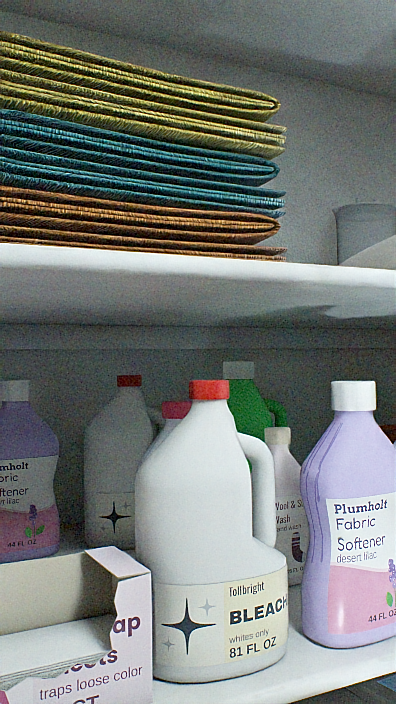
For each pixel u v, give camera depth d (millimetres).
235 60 1360
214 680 590
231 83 1366
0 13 1155
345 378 1486
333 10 1170
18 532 956
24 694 508
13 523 954
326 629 656
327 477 658
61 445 1188
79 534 1112
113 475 1004
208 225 661
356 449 670
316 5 1153
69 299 727
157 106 638
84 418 1208
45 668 524
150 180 655
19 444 961
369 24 1221
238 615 596
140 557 614
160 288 631
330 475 658
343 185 1495
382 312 989
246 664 599
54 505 995
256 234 683
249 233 684
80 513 1201
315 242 1456
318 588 664
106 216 612
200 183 669
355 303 826
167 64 1300
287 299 761
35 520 969
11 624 590
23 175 592
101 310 883
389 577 678
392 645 664
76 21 1196
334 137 1486
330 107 1483
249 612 600
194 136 659
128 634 549
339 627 651
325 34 1256
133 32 1239
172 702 558
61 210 592
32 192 578
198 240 677
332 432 690
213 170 698
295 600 792
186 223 649
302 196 1442
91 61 613
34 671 520
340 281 622
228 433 623
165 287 623
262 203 707
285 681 592
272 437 849
